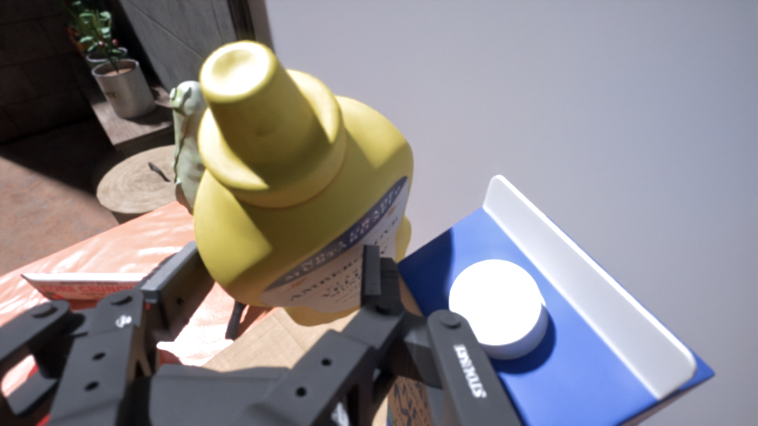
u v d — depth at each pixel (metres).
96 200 1.894
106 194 1.225
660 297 0.210
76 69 1.985
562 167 0.220
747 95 0.145
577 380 0.105
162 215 0.516
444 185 0.313
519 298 0.111
